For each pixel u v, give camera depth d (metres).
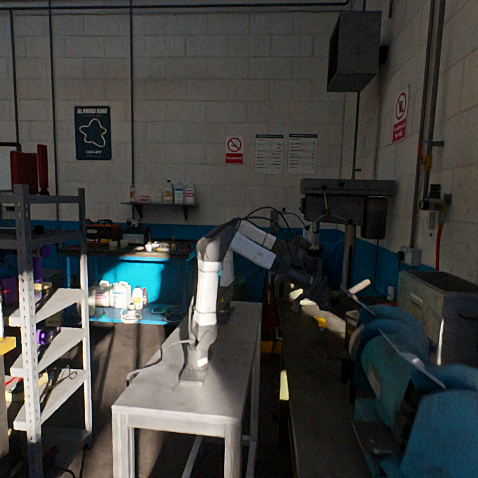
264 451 1.860
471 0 1.314
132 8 3.476
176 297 3.809
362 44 2.098
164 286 3.804
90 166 3.701
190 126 3.575
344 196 1.999
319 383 0.944
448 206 1.424
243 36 3.433
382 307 0.789
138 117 3.602
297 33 3.393
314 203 2.016
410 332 0.766
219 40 3.453
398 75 2.030
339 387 0.926
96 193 3.732
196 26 3.452
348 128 3.254
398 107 2.000
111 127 3.635
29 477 1.410
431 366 0.504
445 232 1.440
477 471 0.492
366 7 2.783
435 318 1.008
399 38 2.034
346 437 0.730
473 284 1.093
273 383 2.523
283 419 1.882
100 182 3.718
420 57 1.739
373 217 1.997
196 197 3.660
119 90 3.583
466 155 1.307
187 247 3.350
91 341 3.203
